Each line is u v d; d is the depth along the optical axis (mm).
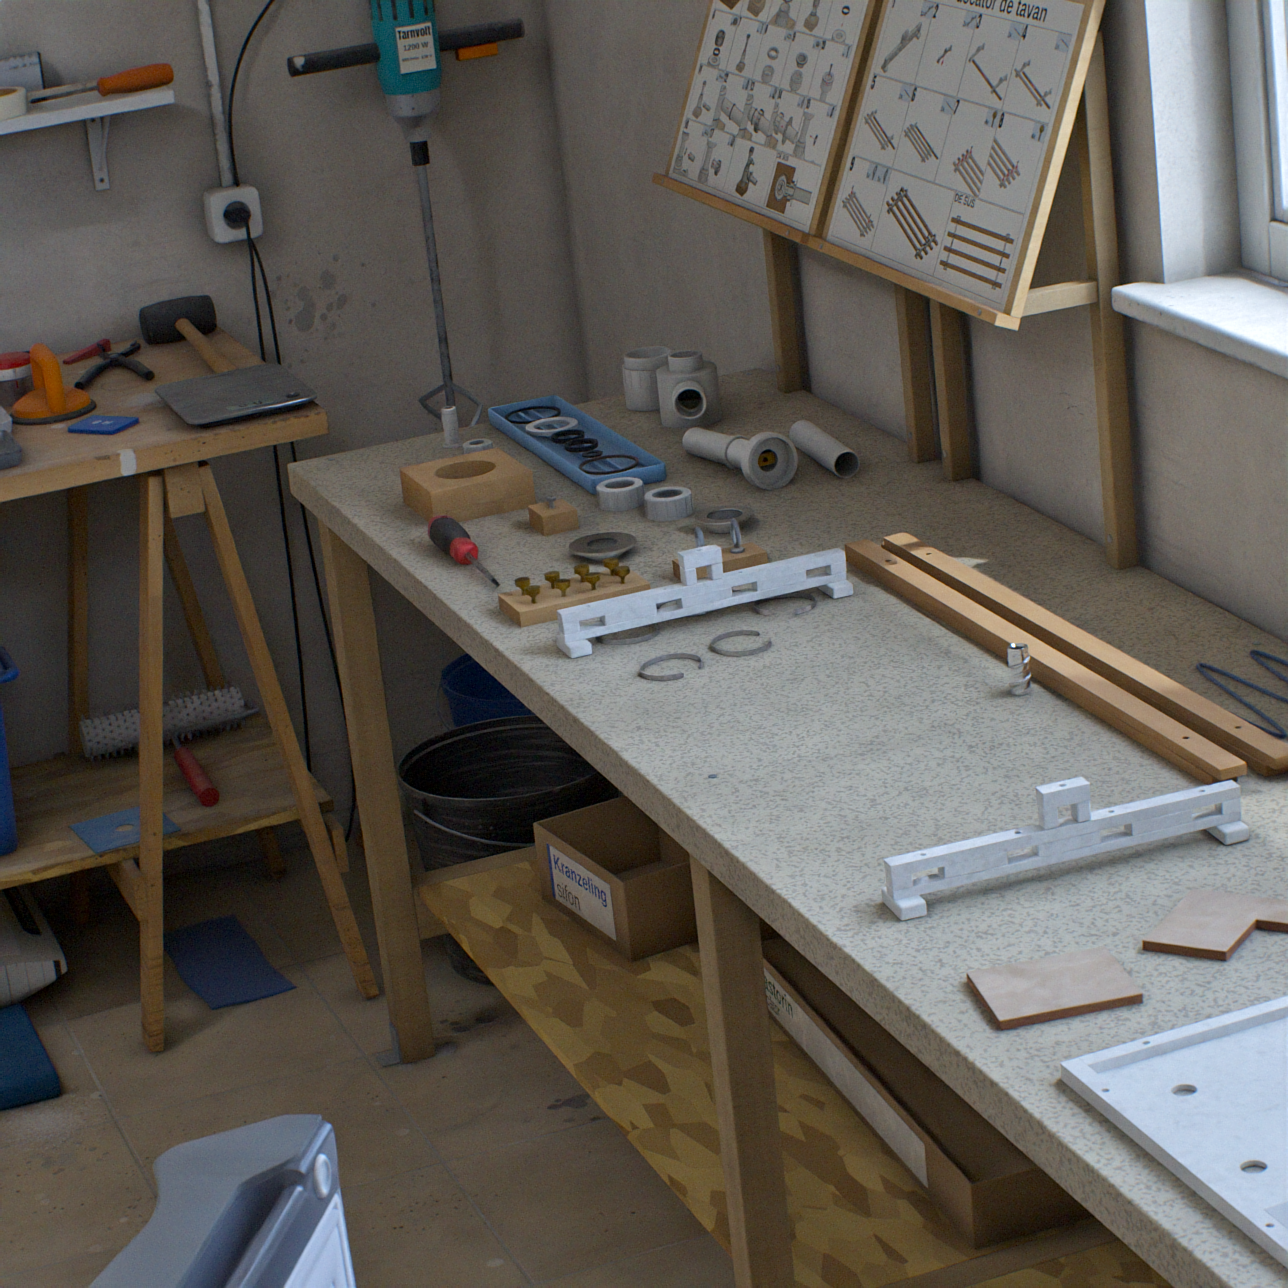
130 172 4596
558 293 4872
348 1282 1432
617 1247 3740
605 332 4786
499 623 3359
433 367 4835
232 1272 1347
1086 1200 2194
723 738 2988
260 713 4886
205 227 4657
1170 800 2634
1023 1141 2276
